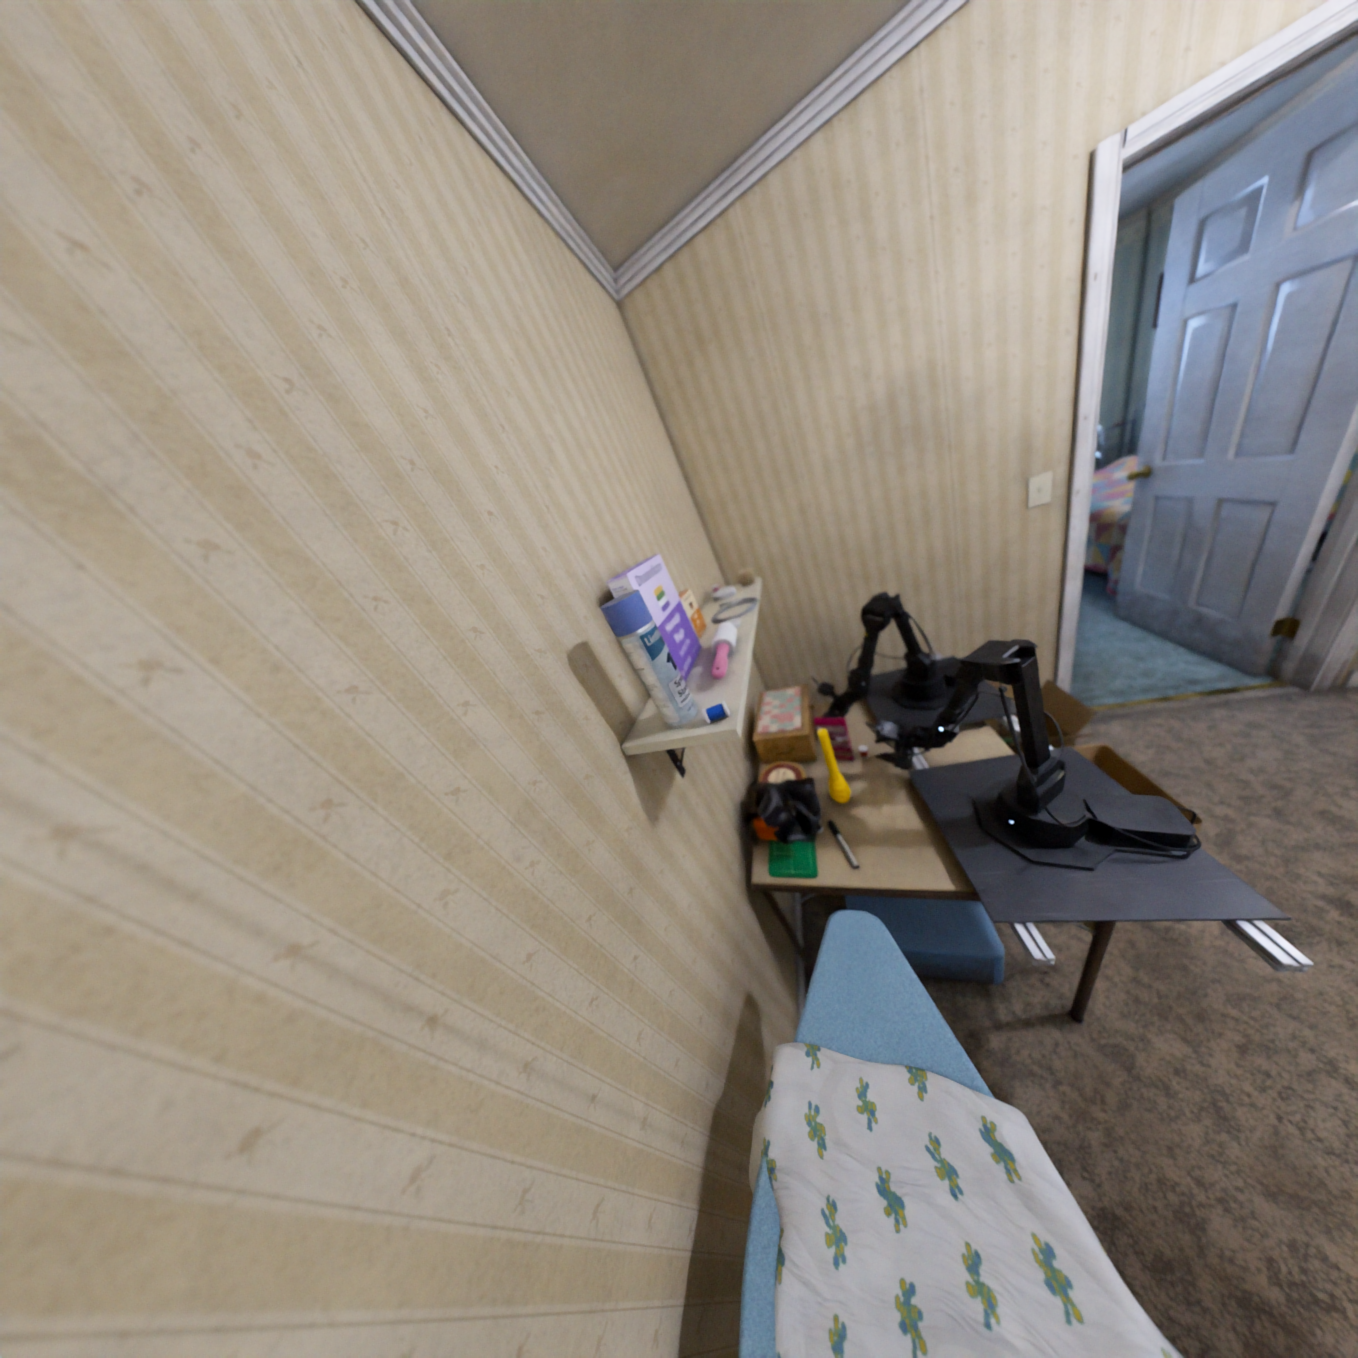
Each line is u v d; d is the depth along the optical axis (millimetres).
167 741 177
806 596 1555
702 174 901
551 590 494
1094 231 832
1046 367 989
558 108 644
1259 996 762
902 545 1344
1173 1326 539
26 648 149
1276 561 1208
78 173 192
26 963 134
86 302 185
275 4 323
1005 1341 265
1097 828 601
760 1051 725
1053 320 937
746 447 1299
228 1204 159
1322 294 958
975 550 1288
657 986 483
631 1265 336
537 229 739
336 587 262
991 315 962
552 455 579
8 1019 128
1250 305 1107
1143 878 540
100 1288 130
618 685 590
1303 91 1936
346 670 256
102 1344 128
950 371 1046
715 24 625
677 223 1000
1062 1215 296
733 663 655
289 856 206
